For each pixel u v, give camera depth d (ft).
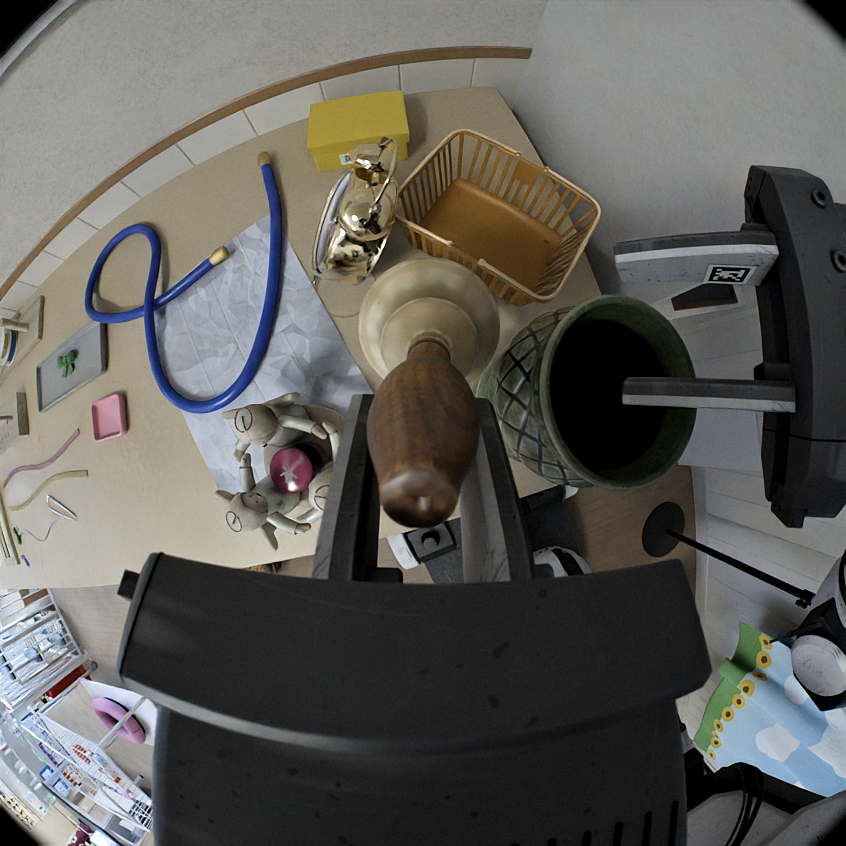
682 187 0.661
